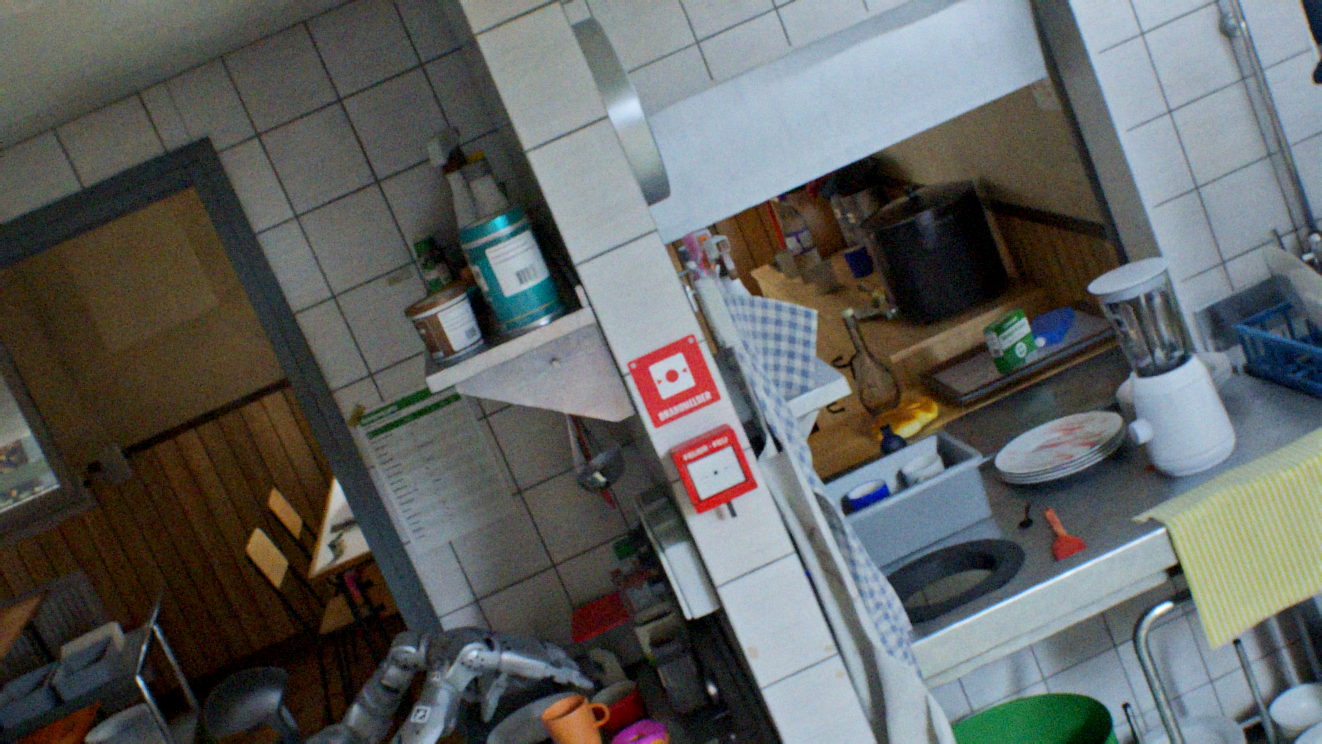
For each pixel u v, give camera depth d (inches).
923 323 192.92
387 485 131.68
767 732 102.90
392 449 131.30
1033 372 151.64
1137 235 140.87
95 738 208.22
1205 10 134.70
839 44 139.55
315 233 128.01
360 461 130.76
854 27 139.50
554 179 90.62
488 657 107.28
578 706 116.73
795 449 99.96
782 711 97.10
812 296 230.46
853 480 134.49
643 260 91.95
